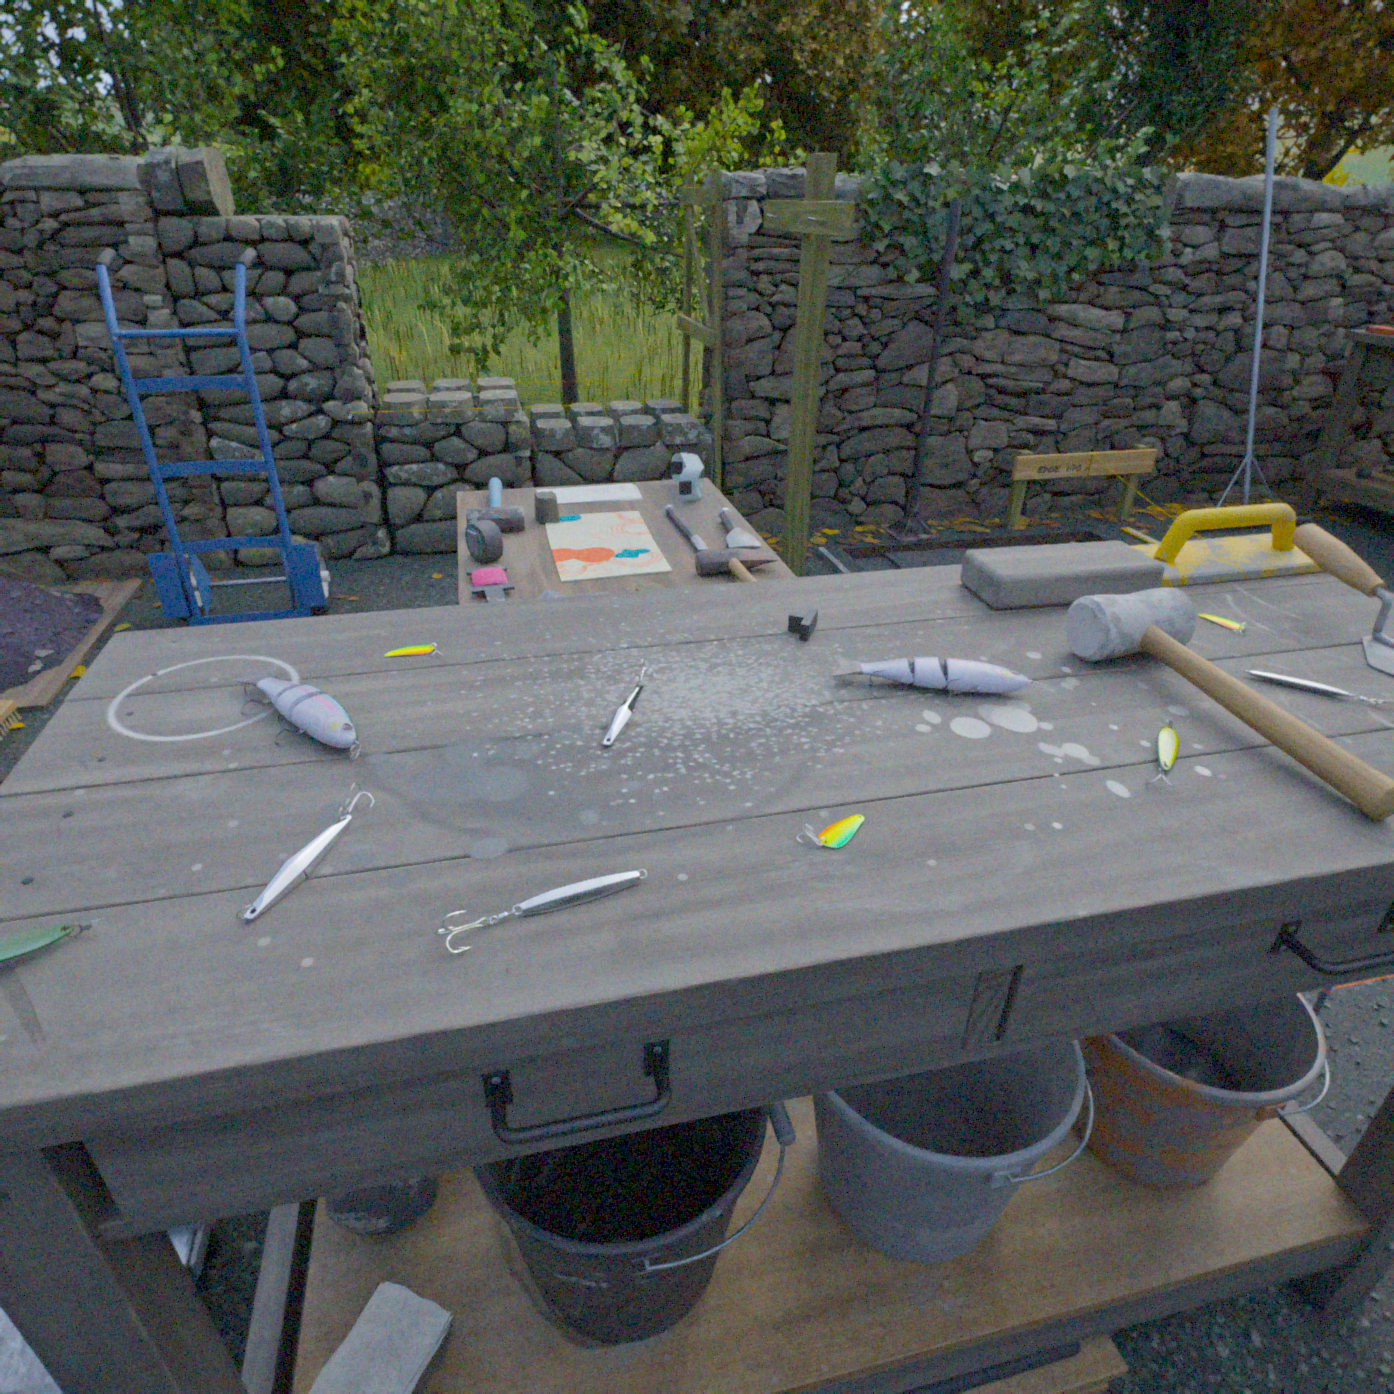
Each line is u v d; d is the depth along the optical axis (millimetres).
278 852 643
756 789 718
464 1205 1100
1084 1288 1024
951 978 652
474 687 860
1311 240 3949
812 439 3205
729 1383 938
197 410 3260
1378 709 843
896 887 618
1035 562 1047
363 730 789
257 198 4378
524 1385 935
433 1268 1035
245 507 3399
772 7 22218
